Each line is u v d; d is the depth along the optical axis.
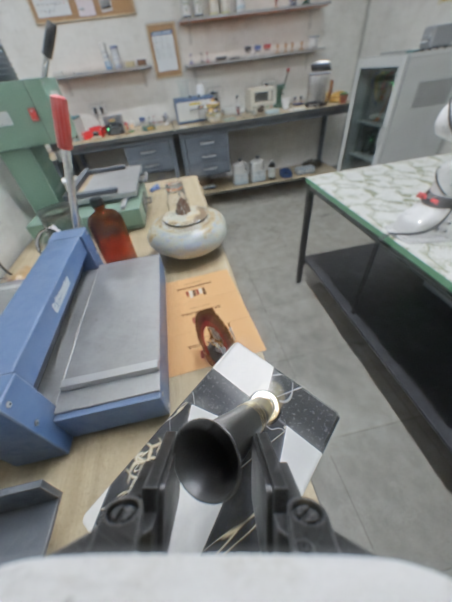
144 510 0.082
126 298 0.555
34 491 0.276
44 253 0.547
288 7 2.426
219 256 0.778
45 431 0.352
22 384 0.328
